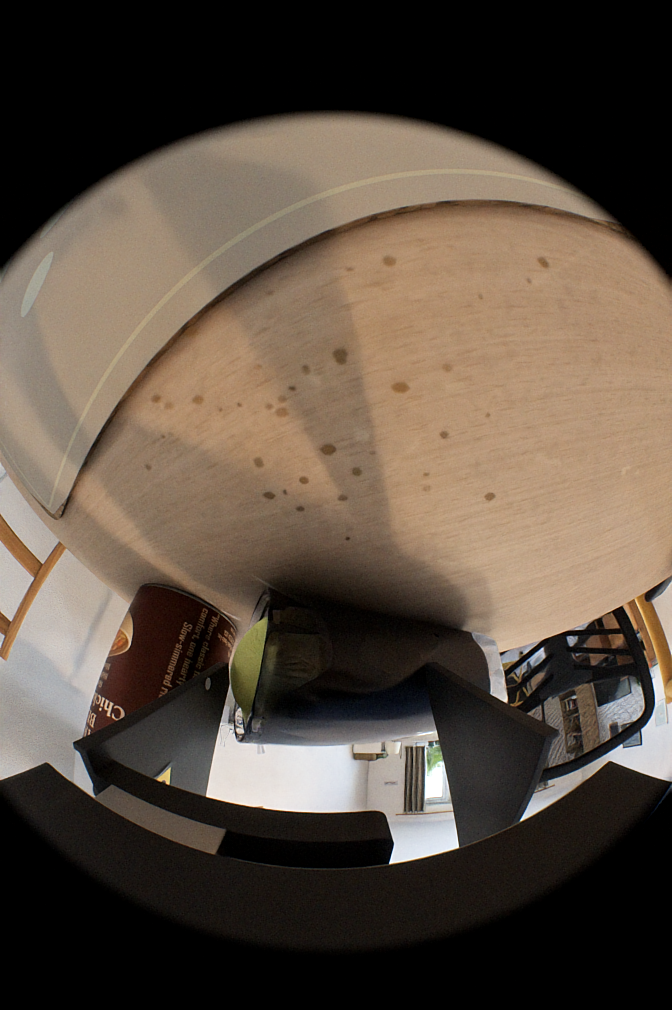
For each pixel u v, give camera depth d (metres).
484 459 0.064
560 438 0.054
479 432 0.059
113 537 0.102
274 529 0.090
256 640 0.102
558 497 0.069
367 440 0.064
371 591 0.113
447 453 0.065
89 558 0.121
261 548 0.098
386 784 2.949
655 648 0.380
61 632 0.657
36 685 0.429
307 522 0.086
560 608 0.125
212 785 1.009
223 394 0.057
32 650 0.480
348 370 0.052
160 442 0.066
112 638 0.911
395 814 2.429
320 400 0.058
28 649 0.462
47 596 0.637
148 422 0.061
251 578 0.113
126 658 0.092
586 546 0.084
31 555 0.331
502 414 0.054
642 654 0.247
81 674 0.677
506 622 0.135
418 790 2.559
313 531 0.089
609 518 0.071
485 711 0.051
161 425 0.062
